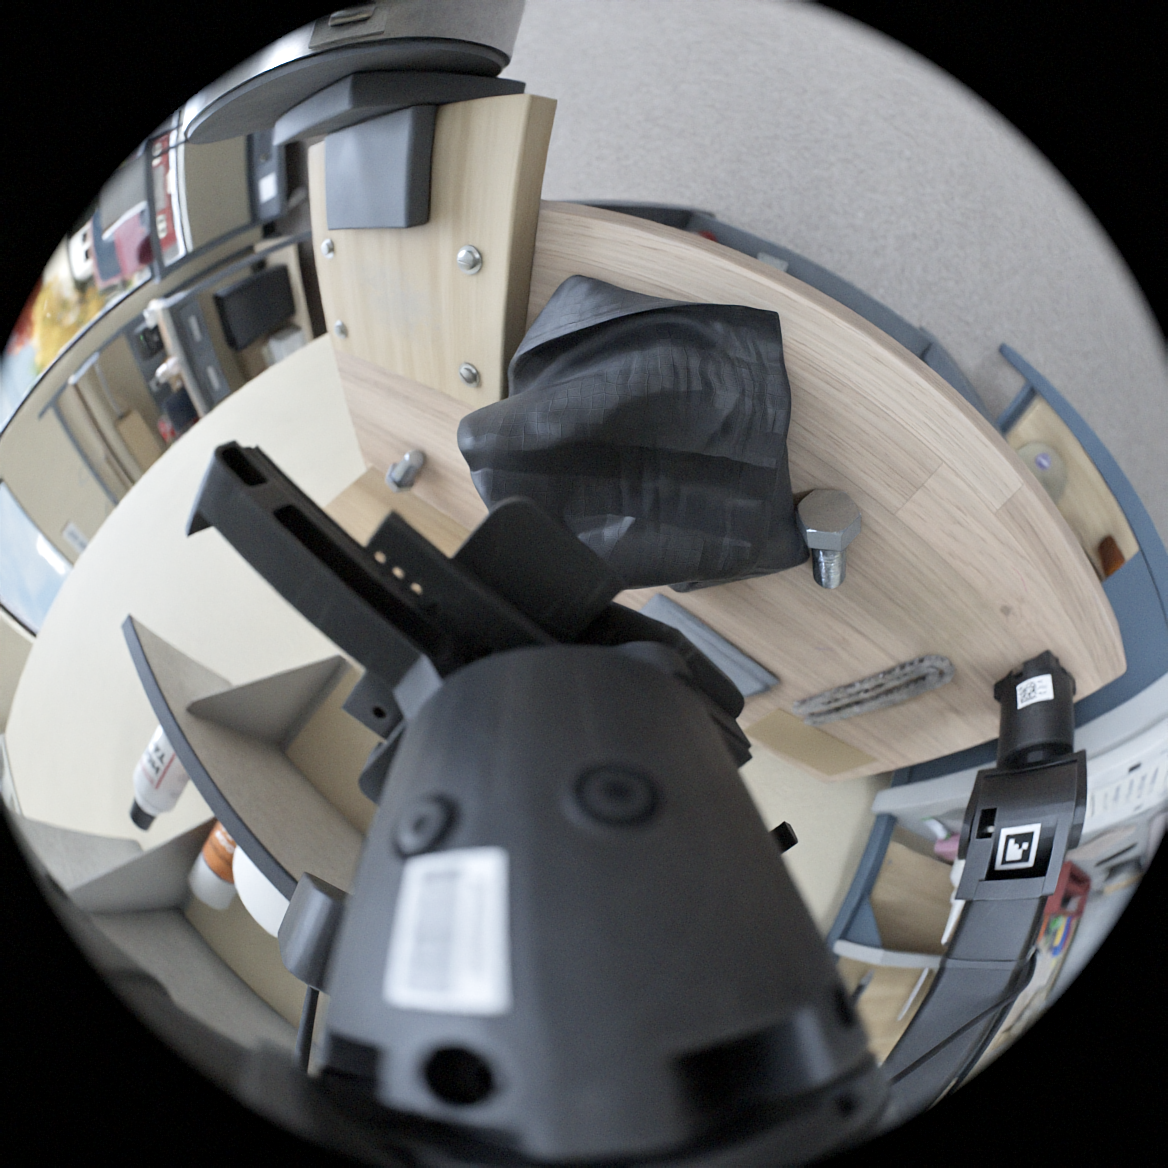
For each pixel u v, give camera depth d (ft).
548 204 0.460
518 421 0.502
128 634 0.602
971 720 0.639
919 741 0.810
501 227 0.423
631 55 0.935
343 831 0.937
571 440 0.500
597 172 2.120
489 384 0.697
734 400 0.461
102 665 0.953
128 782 0.768
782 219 1.833
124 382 2.814
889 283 1.734
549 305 0.517
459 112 0.253
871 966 0.820
